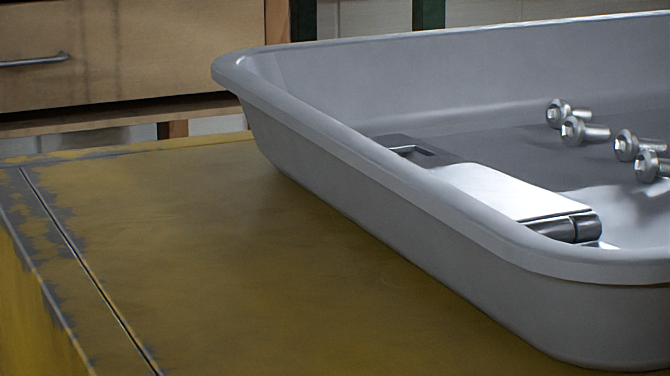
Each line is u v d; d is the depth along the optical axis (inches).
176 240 13.64
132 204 14.72
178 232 13.87
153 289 12.42
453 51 17.14
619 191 14.68
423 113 16.97
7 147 104.23
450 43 17.12
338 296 12.24
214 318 11.79
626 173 15.29
